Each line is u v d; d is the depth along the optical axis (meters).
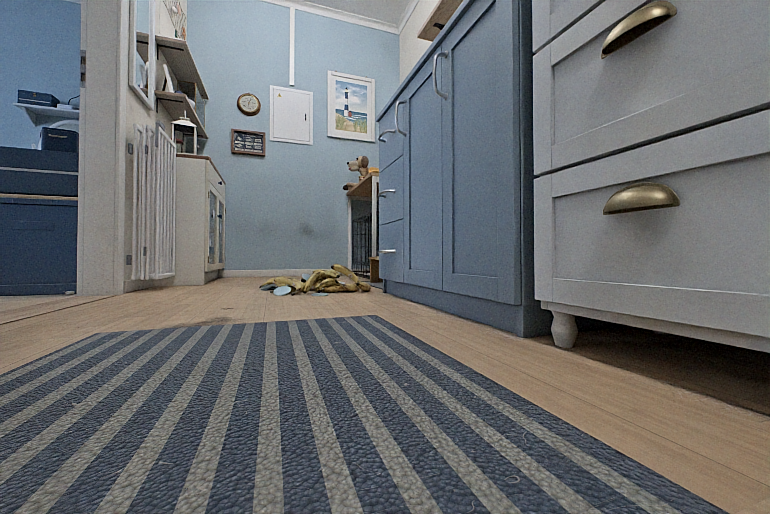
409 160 1.251
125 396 0.403
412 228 1.232
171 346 0.626
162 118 2.115
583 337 0.711
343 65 3.138
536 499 0.232
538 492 0.238
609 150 0.512
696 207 0.413
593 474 0.258
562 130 0.605
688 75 0.422
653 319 0.469
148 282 1.858
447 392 0.414
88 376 0.470
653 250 0.459
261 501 0.230
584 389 0.433
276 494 0.237
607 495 0.235
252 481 0.250
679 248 0.430
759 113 0.354
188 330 0.762
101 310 1.073
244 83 2.837
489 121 0.797
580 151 0.560
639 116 0.470
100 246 1.459
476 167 0.847
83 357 0.559
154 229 1.761
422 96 1.156
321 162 3.051
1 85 2.741
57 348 0.629
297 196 2.972
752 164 0.365
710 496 0.240
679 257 0.430
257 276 2.835
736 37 0.378
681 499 0.232
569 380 0.465
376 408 0.370
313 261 3.010
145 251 1.596
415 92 1.207
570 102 0.589
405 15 3.122
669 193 0.432
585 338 0.702
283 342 0.655
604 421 0.349
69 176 1.578
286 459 0.277
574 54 0.581
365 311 1.049
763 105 0.356
